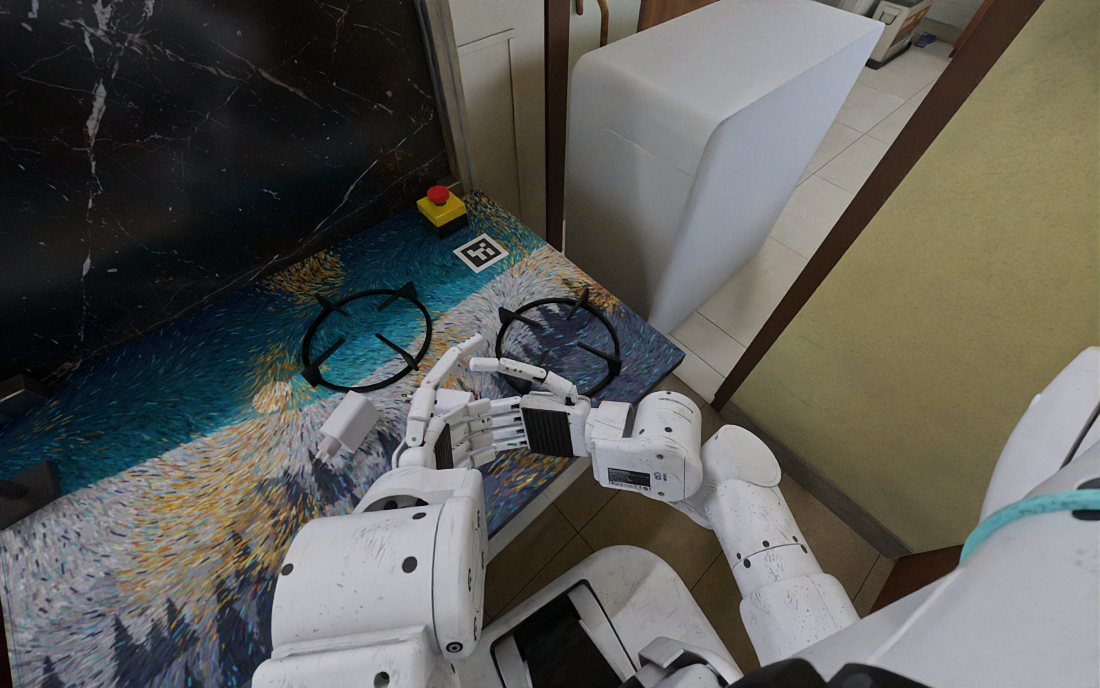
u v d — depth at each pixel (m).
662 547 1.160
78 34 0.454
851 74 1.178
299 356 0.670
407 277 0.772
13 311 0.557
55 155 0.497
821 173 2.200
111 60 0.481
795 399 1.105
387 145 0.766
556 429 0.505
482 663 0.710
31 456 0.569
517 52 1.041
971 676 0.074
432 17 0.648
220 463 0.570
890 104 2.649
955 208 0.640
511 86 1.089
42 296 0.568
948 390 0.795
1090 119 0.499
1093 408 0.146
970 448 0.824
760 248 1.779
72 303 0.595
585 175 1.117
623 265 1.207
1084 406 0.148
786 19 1.098
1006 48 0.518
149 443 0.583
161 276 0.649
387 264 0.790
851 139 2.399
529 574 1.115
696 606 0.769
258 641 0.460
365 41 0.641
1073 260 0.575
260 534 0.521
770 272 1.777
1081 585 0.079
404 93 0.729
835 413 1.030
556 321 0.722
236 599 0.482
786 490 1.257
